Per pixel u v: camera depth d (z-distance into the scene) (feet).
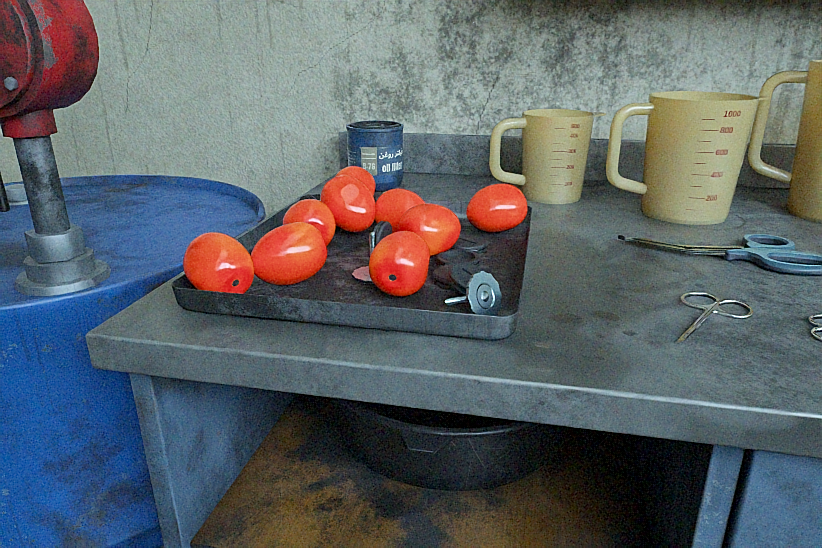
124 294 1.944
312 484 2.049
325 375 1.347
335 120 3.208
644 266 1.858
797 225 2.242
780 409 1.155
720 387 1.225
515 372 1.283
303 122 3.250
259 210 2.707
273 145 3.335
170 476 1.693
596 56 2.827
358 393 1.345
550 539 1.822
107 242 2.445
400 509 1.940
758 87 2.730
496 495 1.996
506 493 2.005
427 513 1.923
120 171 3.604
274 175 3.398
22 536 2.036
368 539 1.825
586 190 2.750
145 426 1.637
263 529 1.864
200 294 1.522
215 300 1.520
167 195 3.151
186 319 1.527
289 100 3.223
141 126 3.467
